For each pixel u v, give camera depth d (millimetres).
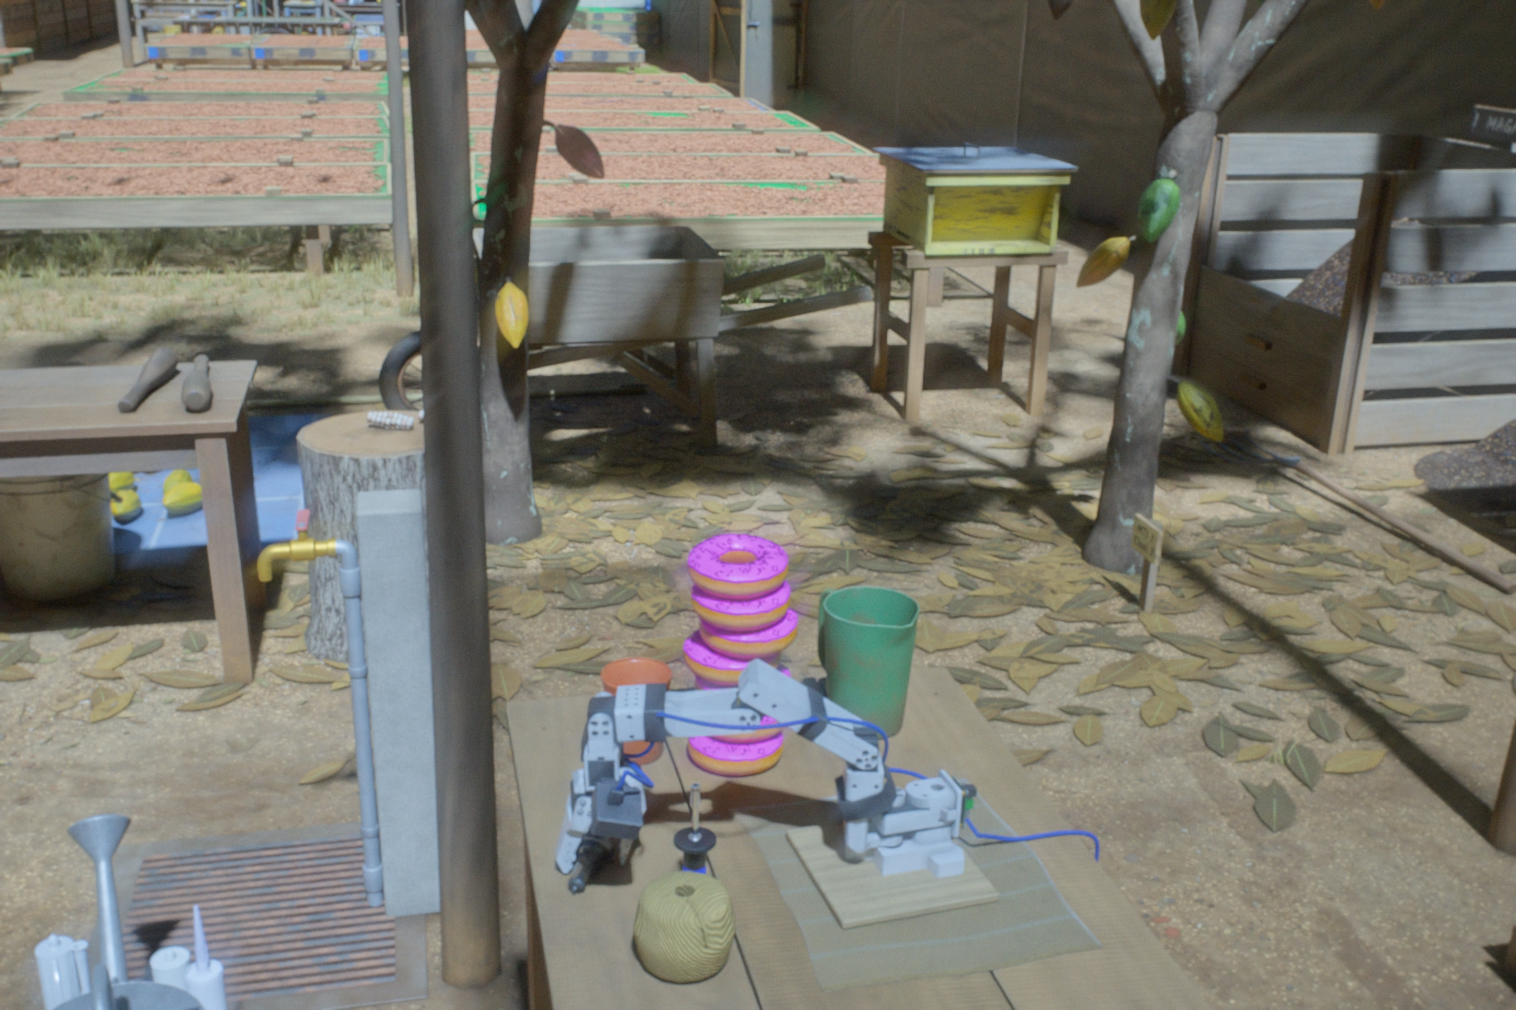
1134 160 8811
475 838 2263
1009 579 3981
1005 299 5706
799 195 7449
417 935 2483
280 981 2361
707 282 4770
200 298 6906
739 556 1566
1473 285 5009
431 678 2181
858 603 1724
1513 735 2764
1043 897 1404
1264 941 2527
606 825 1304
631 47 19264
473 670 2158
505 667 3417
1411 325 5006
